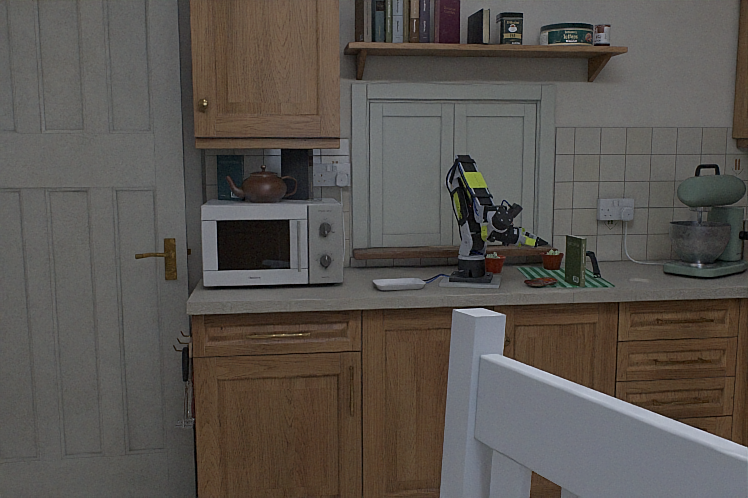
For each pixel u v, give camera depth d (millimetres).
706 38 3020
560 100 2974
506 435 720
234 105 2502
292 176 2691
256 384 2377
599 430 616
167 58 2627
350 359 2401
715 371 2580
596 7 2943
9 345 2680
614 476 602
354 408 2425
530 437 690
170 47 2624
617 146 3023
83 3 2558
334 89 2535
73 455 2764
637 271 2827
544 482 2556
